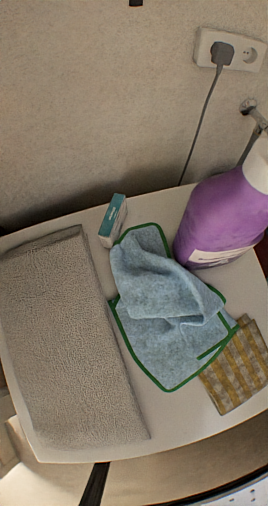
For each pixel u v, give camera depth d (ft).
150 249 1.401
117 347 1.138
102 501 2.309
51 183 1.612
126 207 1.433
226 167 2.045
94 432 0.944
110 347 1.138
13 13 0.377
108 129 1.288
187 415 1.035
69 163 1.477
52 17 0.481
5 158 1.201
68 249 1.345
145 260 1.368
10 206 1.679
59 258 1.327
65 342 1.158
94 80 0.911
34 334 1.170
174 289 1.236
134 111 1.195
